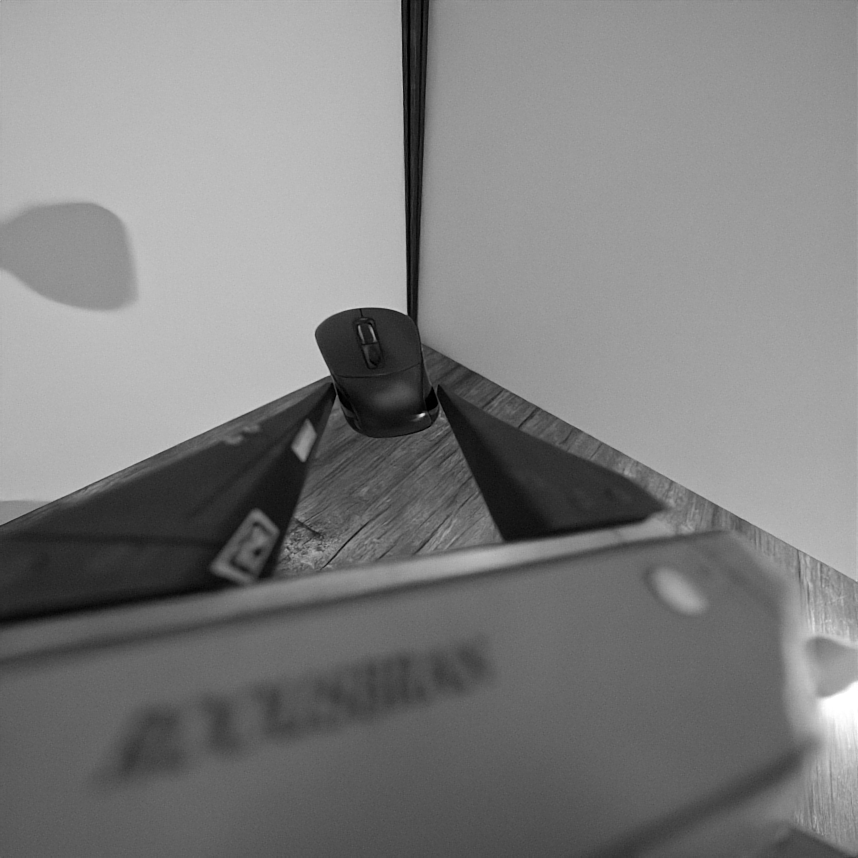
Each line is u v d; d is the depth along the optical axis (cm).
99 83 14.7
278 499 5.5
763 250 19.4
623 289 27.1
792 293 20.2
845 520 32.0
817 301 19.7
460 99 23.2
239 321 31.0
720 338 25.3
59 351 22.4
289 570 31.5
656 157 19.1
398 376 10.4
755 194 17.7
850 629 34.4
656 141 18.5
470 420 8.4
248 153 20.7
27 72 13.3
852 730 28.3
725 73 15.1
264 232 25.6
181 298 25.3
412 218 34.5
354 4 18.5
